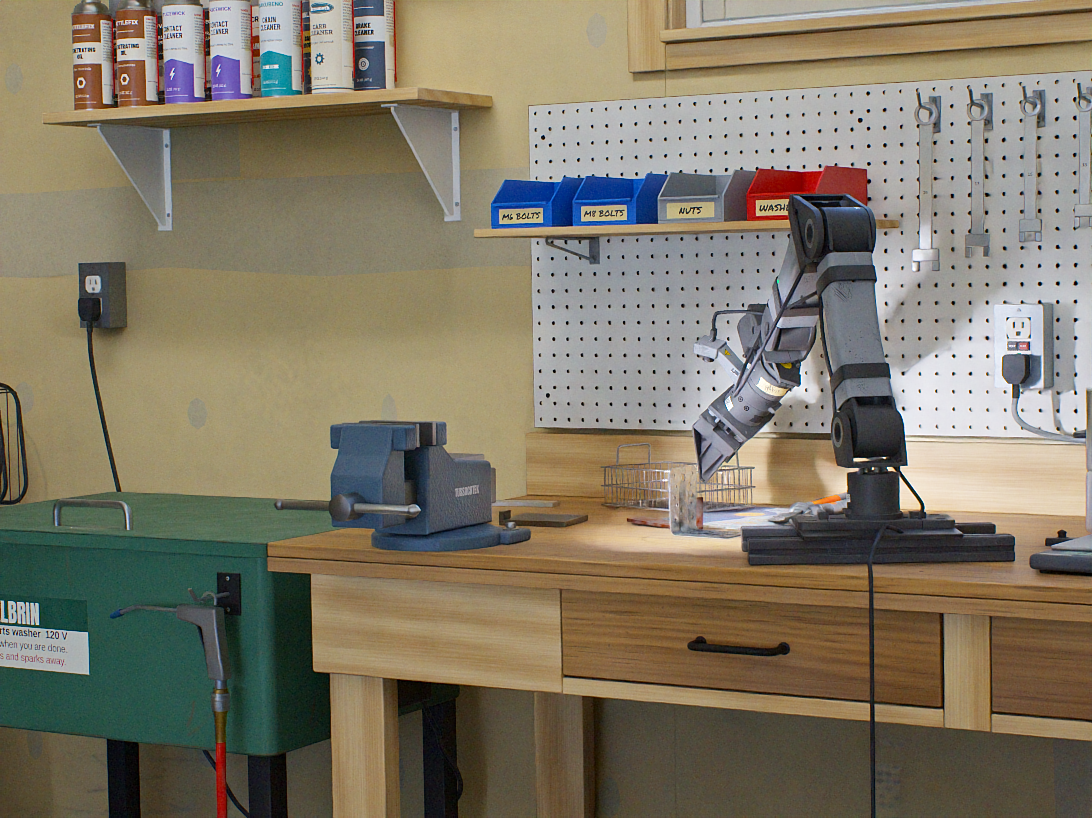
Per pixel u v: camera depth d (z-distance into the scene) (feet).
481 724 12.005
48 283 13.359
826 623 8.592
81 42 12.354
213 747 10.415
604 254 11.363
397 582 9.591
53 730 10.913
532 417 11.729
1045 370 10.123
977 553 8.687
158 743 10.586
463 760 12.077
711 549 9.243
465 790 12.082
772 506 10.906
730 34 10.900
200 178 12.733
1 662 11.055
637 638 9.011
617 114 11.277
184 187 12.795
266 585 10.230
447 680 9.492
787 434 11.002
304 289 12.417
